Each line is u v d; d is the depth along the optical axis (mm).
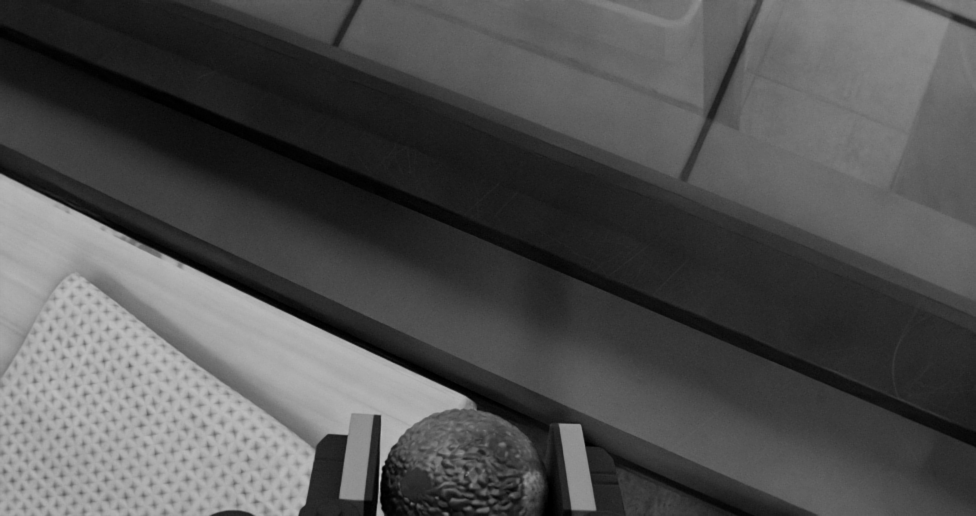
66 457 376
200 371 378
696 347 689
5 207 416
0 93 817
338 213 748
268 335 386
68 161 793
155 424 373
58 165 793
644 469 1029
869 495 651
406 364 1089
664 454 728
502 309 715
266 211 757
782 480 662
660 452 726
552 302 711
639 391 689
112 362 379
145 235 1117
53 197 1197
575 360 700
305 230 749
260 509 359
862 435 660
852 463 657
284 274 744
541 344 706
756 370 680
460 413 260
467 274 724
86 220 409
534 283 716
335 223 747
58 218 411
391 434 371
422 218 738
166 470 369
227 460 365
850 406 665
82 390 380
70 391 381
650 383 689
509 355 707
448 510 246
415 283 728
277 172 762
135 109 793
